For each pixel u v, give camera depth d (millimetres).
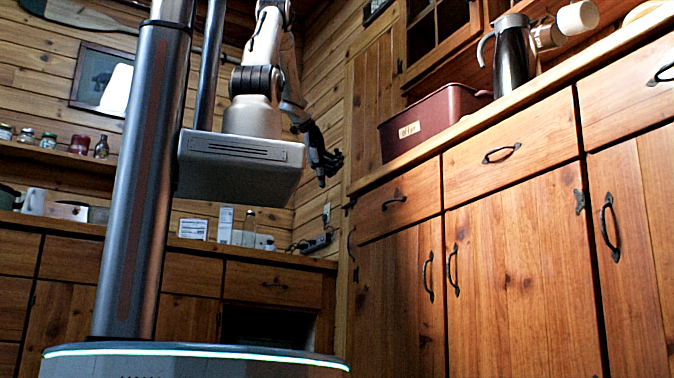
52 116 3455
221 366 1088
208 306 2934
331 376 1233
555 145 1412
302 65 4395
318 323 3201
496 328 1463
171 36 1492
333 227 3467
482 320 1510
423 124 1998
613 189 1252
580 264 1287
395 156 2098
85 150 3356
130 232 1318
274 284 3093
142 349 1084
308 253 3685
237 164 1434
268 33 1720
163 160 1391
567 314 1292
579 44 2102
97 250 2770
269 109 1544
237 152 1438
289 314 3449
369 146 3241
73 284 2683
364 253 2064
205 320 2908
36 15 3576
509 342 1420
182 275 2918
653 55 1231
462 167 1694
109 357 1089
